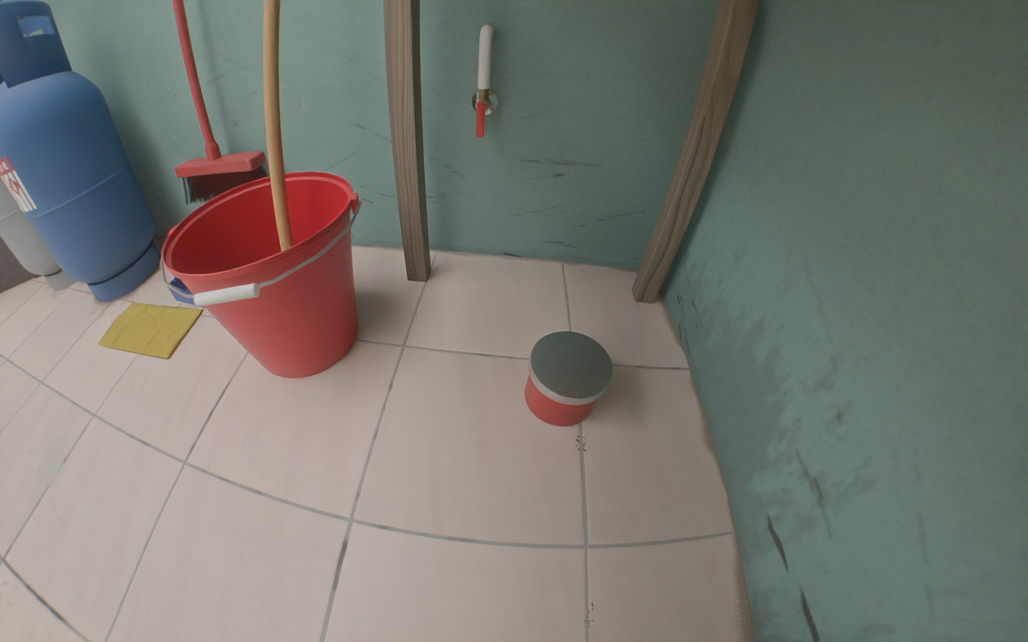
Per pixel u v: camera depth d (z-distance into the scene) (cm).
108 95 48.7
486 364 55.7
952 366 12.4
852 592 14.9
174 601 21.9
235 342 54.4
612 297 70.3
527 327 62.6
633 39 45.5
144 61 45.1
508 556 33.8
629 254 75.9
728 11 31.6
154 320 55.2
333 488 38.1
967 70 9.1
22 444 27.2
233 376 48.9
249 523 32.3
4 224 38.3
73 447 31.1
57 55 28.7
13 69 21.7
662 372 55.7
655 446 45.1
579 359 46.1
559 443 45.6
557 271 76.0
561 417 45.5
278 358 44.7
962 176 11.4
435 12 45.2
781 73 31.4
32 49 23.3
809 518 23.3
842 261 25.1
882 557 13.7
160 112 54.4
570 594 30.3
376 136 61.4
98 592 18.5
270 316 37.8
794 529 24.8
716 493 38.8
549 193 67.7
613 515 37.6
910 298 16.9
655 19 42.4
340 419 45.9
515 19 45.5
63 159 35.7
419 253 65.5
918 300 16.0
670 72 48.2
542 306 67.0
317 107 57.1
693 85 49.0
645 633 26.0
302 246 34.6
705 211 54.7
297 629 24.1
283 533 32.4
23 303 52.6
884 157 18.7
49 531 20.5
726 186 47.8
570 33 46.3
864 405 20.5
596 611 28.5
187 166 56.5
